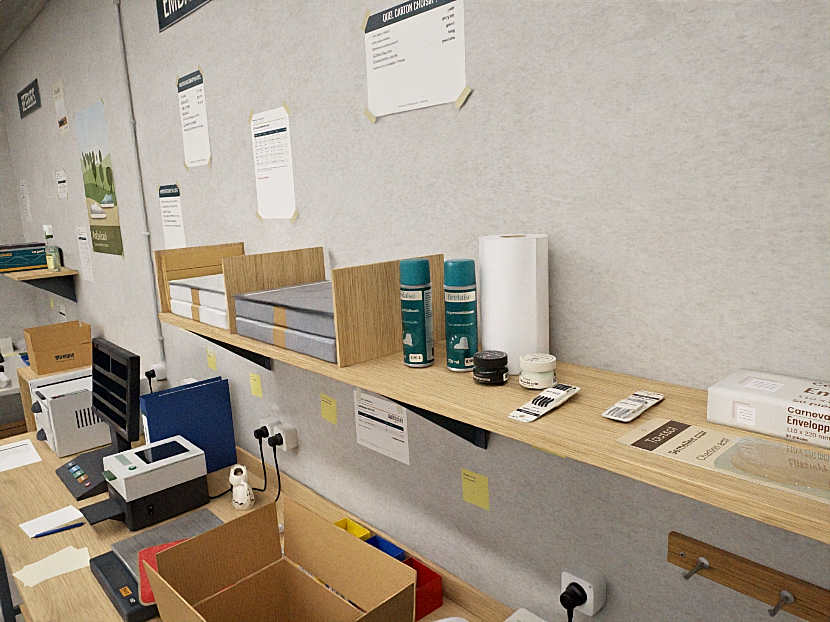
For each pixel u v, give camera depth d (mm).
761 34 778
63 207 3549
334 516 1738
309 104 1543
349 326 1107
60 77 3161
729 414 756
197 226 2179
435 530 1445
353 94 1407
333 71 1448
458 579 1382
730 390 758
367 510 1652
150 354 2804
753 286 834
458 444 1335
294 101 1591
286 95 1615
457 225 1230
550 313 1095
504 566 1290
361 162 1426
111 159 2765
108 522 1826
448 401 902
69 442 2324
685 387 911
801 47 748
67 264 3701
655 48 880
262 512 1278
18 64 3805
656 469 658
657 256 929
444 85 1191
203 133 2016
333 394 1684
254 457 2092
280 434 1871
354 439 1642
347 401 1637
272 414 1981
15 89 3980
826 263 766
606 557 1091
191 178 2150
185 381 2418
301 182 1629
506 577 1291
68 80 3063
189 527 1657
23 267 3613
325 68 1470
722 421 764
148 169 2444
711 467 652
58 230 3730
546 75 1021
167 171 2302
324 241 1594
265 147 1736
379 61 1321
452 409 883
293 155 1637
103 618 1400
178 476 1826
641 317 965
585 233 1015
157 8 2121
